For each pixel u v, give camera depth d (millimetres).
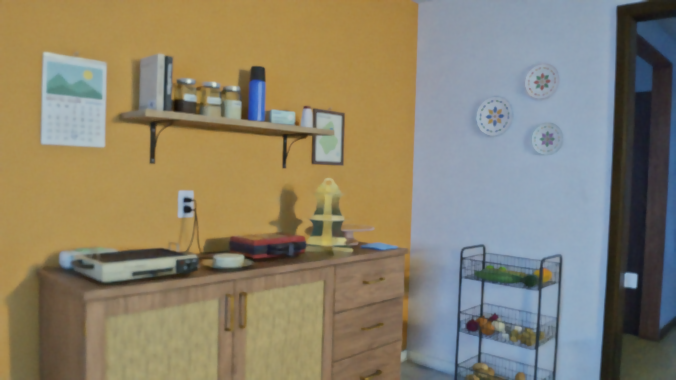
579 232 2755
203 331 1856
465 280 3230
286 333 2143
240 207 2502
